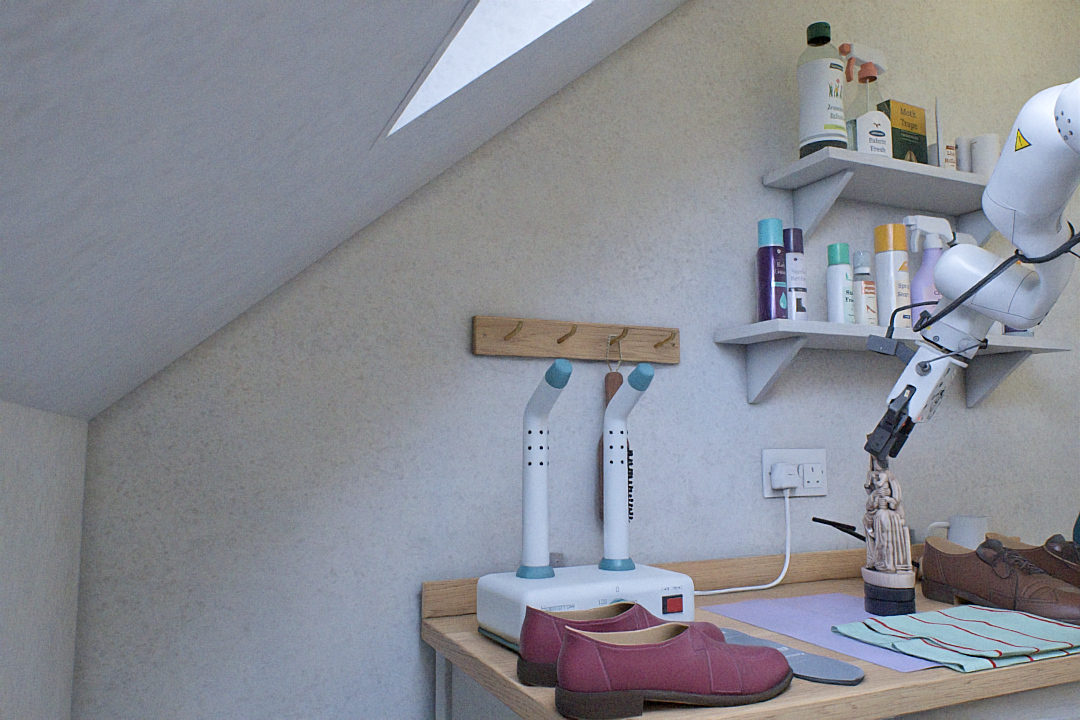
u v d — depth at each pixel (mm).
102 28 185
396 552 1167
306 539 1118
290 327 1137
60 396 663
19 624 605
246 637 1075
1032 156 845
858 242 1601
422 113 598
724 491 1412
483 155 1285
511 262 1287
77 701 990
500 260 1280
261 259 736
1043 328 1807
